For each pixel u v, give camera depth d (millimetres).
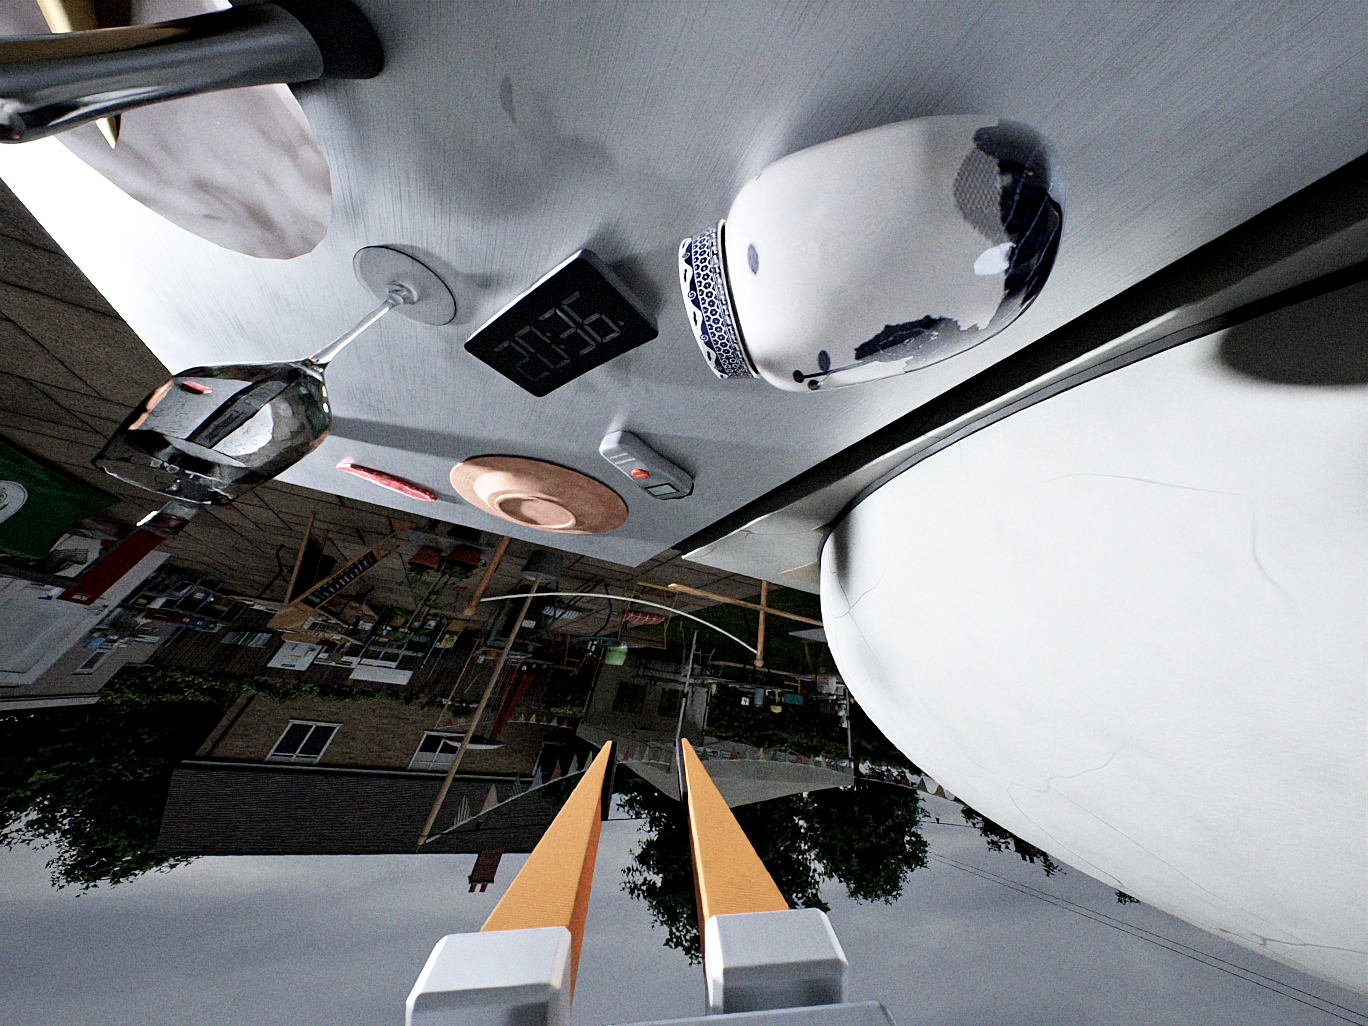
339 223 300
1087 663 290
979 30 185
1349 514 213
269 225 284
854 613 525
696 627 6142
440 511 795
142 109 232
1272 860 249
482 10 197
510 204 275
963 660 370
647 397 433
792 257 181
